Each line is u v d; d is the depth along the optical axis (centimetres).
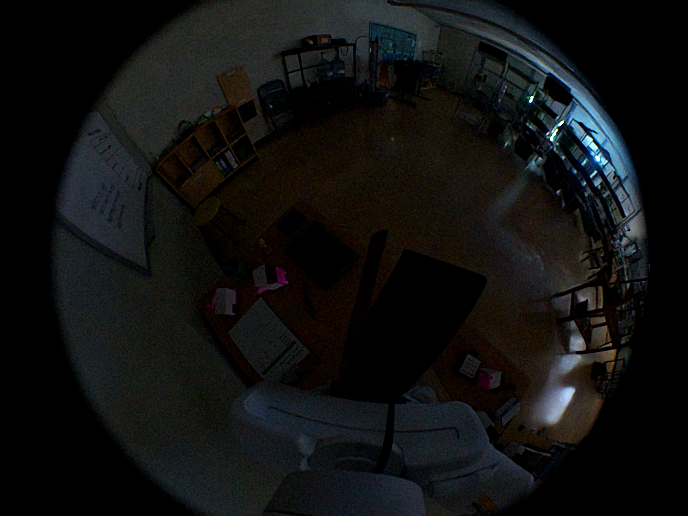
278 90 170.7
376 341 27.7
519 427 64.0
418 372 12.8
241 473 13.1
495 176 193.4
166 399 16.3
